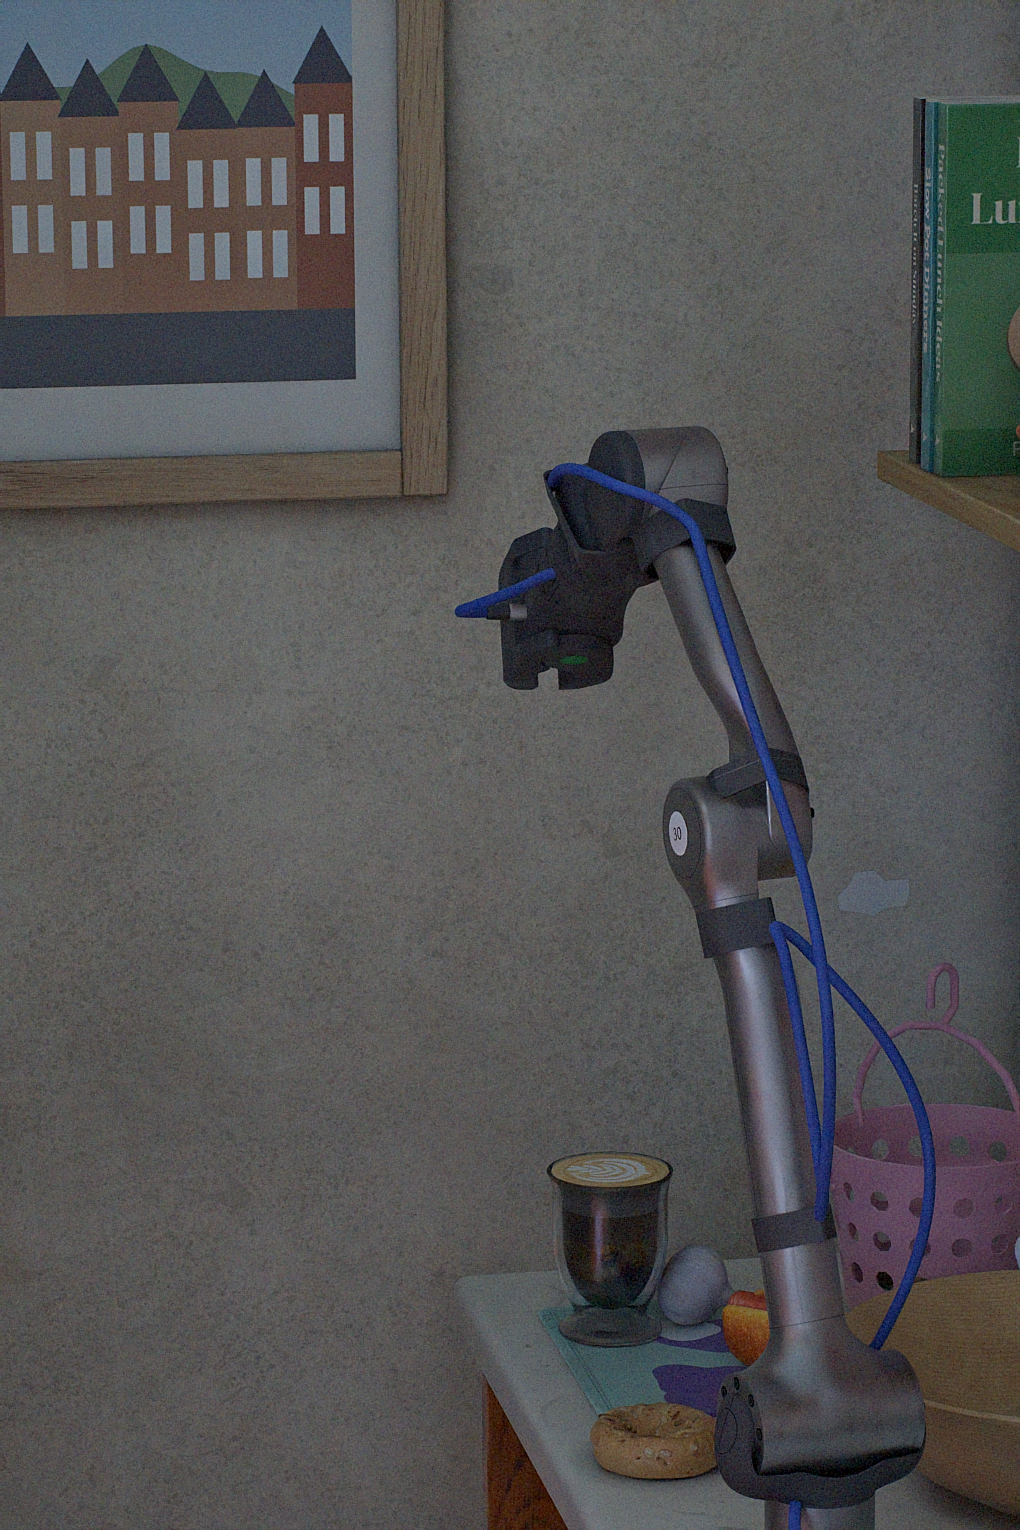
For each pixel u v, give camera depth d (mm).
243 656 3444
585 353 3447
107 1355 3533
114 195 3346
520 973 3533
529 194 3415
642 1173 3143
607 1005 3551
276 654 3449
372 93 3367
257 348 3388
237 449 3400
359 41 3357
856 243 3468
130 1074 3492
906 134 3459
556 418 3452
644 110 3418
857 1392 2642
